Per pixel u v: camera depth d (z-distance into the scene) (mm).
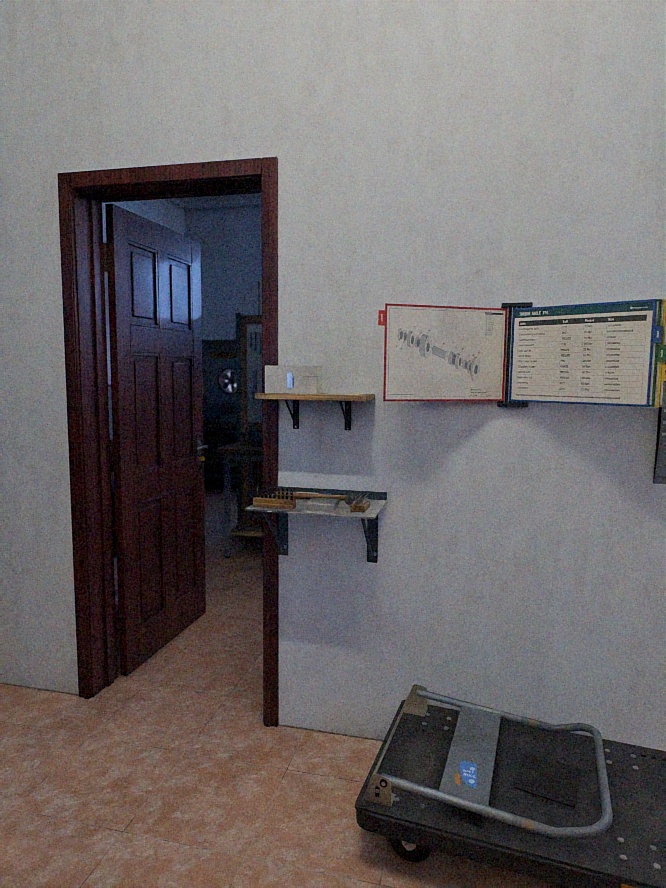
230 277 7260
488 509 2123
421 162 2047
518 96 1956
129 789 2030
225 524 4524
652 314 1728
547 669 2137
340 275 2153
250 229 7138
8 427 2549
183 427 3178
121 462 2655
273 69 2128
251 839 1818
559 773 1827
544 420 2047
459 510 2147
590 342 1851
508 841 1563
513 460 2085
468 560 2159
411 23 2006
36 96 2351
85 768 2134
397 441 2171
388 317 1905
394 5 2012
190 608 3322
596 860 1505
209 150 2214
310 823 1885
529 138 1962
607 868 1481
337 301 2166
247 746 2269
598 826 1520
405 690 2268
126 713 2479
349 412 2195
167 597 3081
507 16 1937
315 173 2134
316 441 2241
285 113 2135
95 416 2538
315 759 2197
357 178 2102
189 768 2140
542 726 2011
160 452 2965
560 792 1744
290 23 2097
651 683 2060
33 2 2311
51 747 2251
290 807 1953
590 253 1957
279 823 1884
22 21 2330
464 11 1965
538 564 2104
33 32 2324
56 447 2505
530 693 2160
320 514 1984
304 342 2211
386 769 1843
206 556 4596
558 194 1960
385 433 2178
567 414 2028
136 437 2777
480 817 1610
